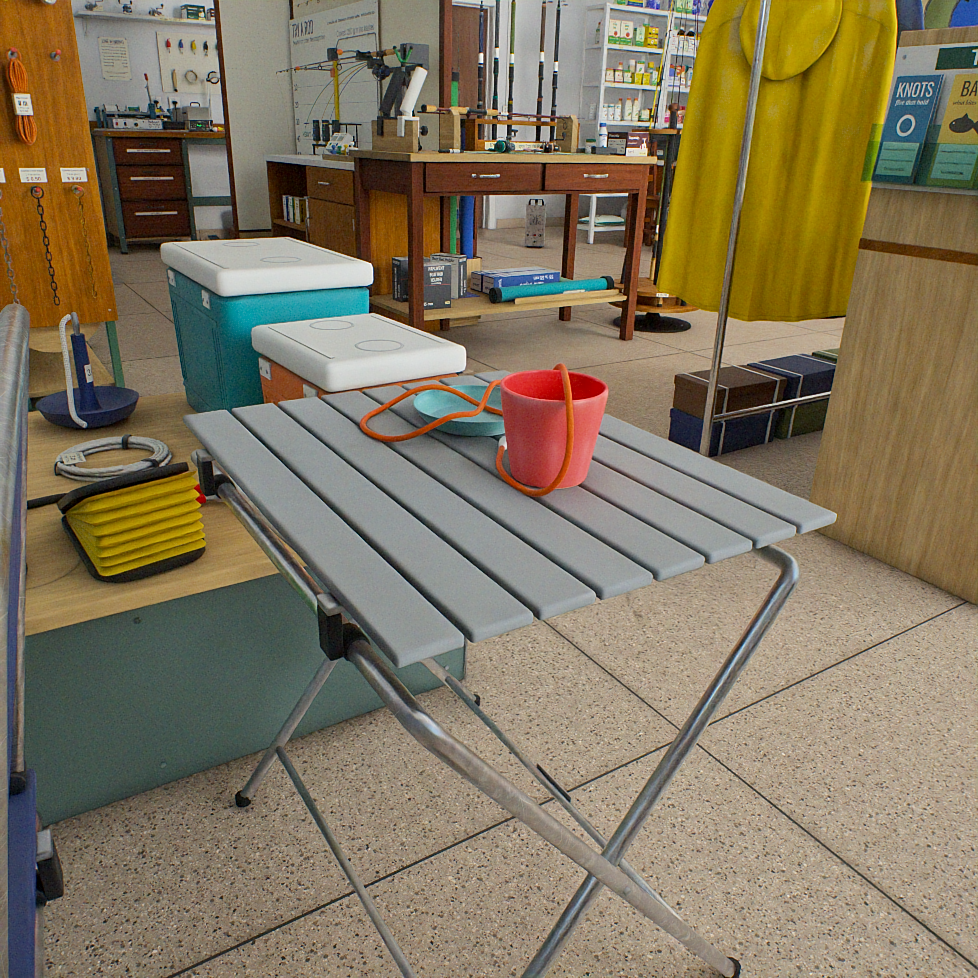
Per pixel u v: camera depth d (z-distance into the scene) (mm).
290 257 1559
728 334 4310
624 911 1079
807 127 2149
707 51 2232
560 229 8932
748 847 1182
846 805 1261
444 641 562
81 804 1200
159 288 5126
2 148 2535
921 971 1007
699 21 7862
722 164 2288
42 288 2730
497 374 1188
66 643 1102
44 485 1401
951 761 1356
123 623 1136
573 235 4331
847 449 2022
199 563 1165
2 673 220
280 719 1339
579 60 8667
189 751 1267
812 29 2044
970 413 1749
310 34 4833
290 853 1152
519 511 757
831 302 2283
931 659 1626
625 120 7566
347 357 1197
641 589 1853
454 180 3290
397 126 3231
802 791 1286
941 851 1181
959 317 1729
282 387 1315
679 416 2701
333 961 1003
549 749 1362
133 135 6150
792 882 1127
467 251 4223
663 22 9054
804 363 2876
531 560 671
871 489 1988
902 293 1825
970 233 1676
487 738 1383
